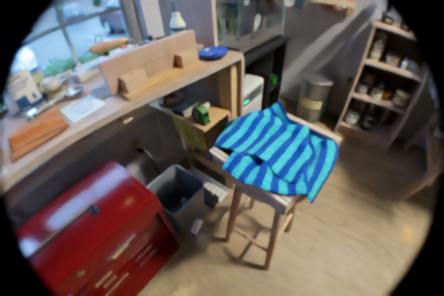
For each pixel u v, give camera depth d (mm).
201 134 904
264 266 874
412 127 1377
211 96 902
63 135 388
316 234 1005
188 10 653
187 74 561
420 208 1027
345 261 889
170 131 1248
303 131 538
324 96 1489
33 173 670
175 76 539
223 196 1211
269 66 1233
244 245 994
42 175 716
